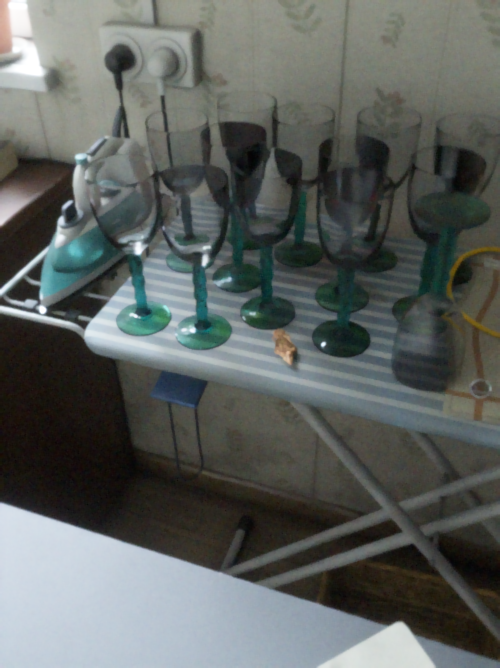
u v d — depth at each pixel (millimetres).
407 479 1382
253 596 575
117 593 580
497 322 782
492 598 1289
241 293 840
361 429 1337
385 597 1387
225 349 755
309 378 715
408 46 859
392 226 1029
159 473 1675
